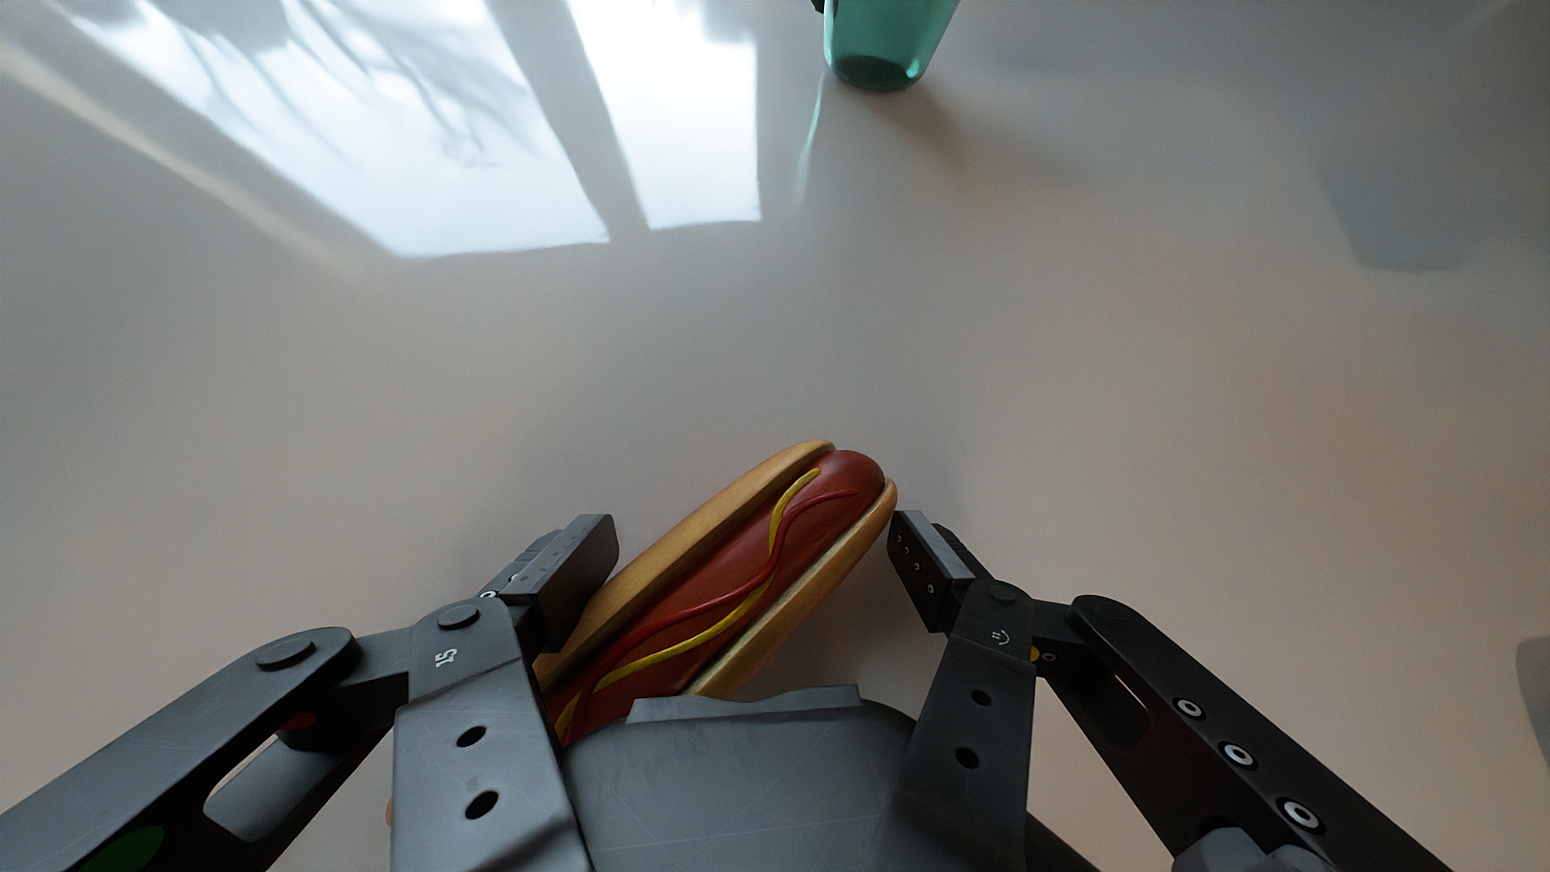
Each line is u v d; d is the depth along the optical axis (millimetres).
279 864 91
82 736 93
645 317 145
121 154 136
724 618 92
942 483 141
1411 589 155
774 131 181
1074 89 222
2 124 134
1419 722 139
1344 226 219
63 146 134
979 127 202
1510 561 165
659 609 93
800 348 150
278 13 163
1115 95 226
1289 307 193
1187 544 147
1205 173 216
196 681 99
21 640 97
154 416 114
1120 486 151
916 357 156
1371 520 162
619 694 84
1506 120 281
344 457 118
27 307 118
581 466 126
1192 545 148
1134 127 219
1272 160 228
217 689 51
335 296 132
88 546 104
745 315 151
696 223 160
